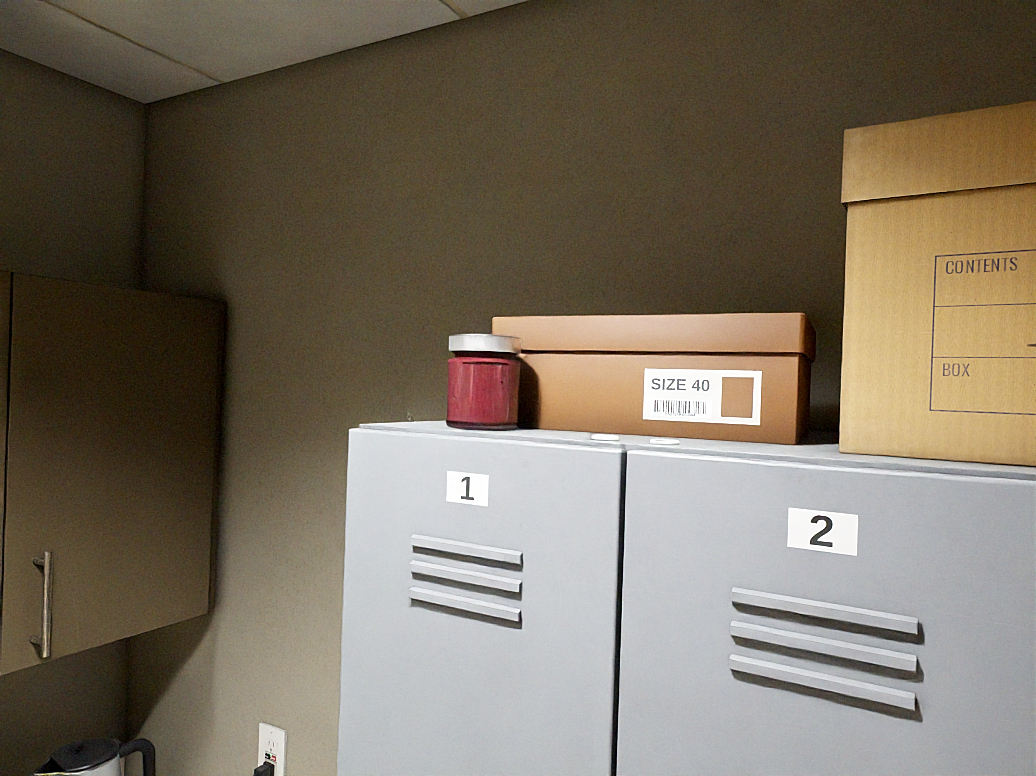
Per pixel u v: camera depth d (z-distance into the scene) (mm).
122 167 1594
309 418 1370
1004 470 474
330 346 1345
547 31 1126
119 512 1281
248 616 1445
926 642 470
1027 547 445
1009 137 510
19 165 1414
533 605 615
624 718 573
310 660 1359
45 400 1168
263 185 1441
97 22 1256
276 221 1422
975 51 844
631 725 570
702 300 998
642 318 702
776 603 512
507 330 766
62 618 1202
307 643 1364
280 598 1401
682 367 689
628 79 1057
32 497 1155
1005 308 513
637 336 704
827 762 499
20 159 1416
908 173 544
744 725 527
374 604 702
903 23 881
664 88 1030
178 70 1440
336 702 1325
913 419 543
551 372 748
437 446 668
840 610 491
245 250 1465
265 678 1418
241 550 1459
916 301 543
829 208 919
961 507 462
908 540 476
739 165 976
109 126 1566
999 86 832
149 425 1326
